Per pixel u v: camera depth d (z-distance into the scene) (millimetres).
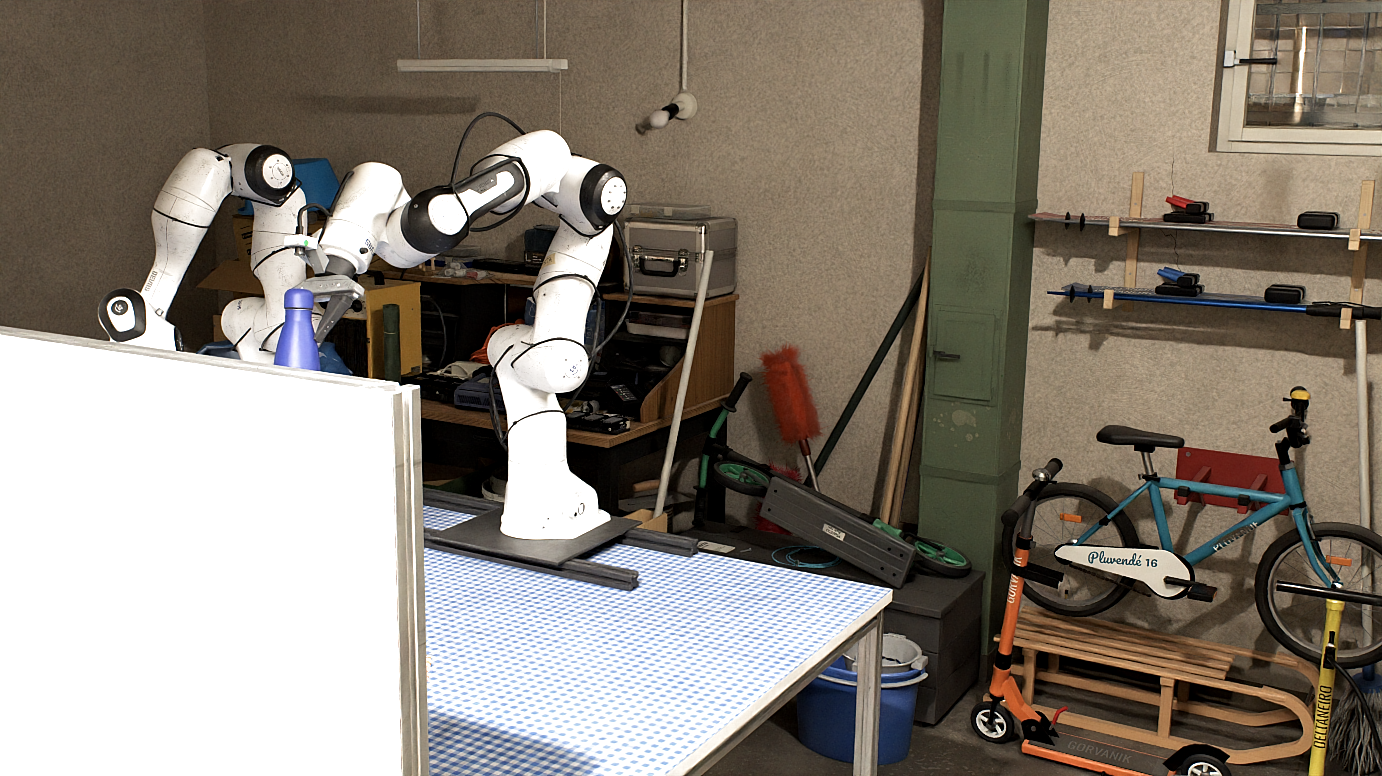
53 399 1444
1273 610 3597
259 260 2845
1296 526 3860
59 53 5155
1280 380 3820
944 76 3937
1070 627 4049
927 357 4101
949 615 3843
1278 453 3526
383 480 1231
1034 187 4046
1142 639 3955
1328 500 3807
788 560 4144
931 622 3789
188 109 5690
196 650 1396
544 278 2548
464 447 5364
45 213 5178
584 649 2153
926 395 4122
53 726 1539
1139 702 4052
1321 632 3872
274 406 1284
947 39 3915
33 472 1481
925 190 4250
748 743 3755
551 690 2001
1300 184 3714
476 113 5073
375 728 1287
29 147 5092
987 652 4159
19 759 1582
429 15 5110
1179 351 3944
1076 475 4154
